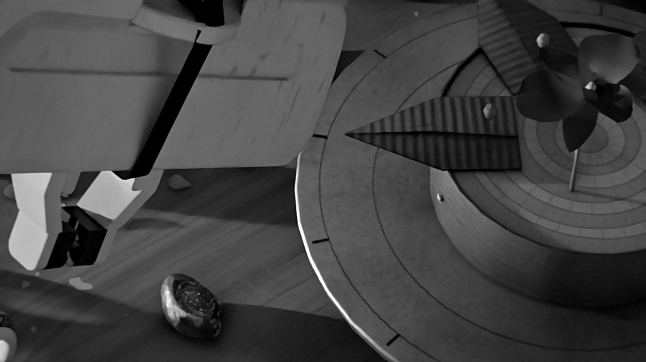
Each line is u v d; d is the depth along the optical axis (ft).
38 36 1.646
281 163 2.078
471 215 2.490
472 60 2.666
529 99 2.226
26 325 2.747
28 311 2.765
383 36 3.185
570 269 2.446
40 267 1.881
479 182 2.505
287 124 2.038
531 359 2.468
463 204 2.495
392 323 2.505
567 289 2.487
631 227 2.456
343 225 2.622
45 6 1.579
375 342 2.484
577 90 2.241
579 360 2.468
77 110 1.737
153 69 1.807
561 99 2.224
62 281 2.806
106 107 1.769
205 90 1.882
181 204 2.916
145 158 1.857
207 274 2.821
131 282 2.807
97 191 1.958
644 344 2.488
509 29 2.691
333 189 2.668
